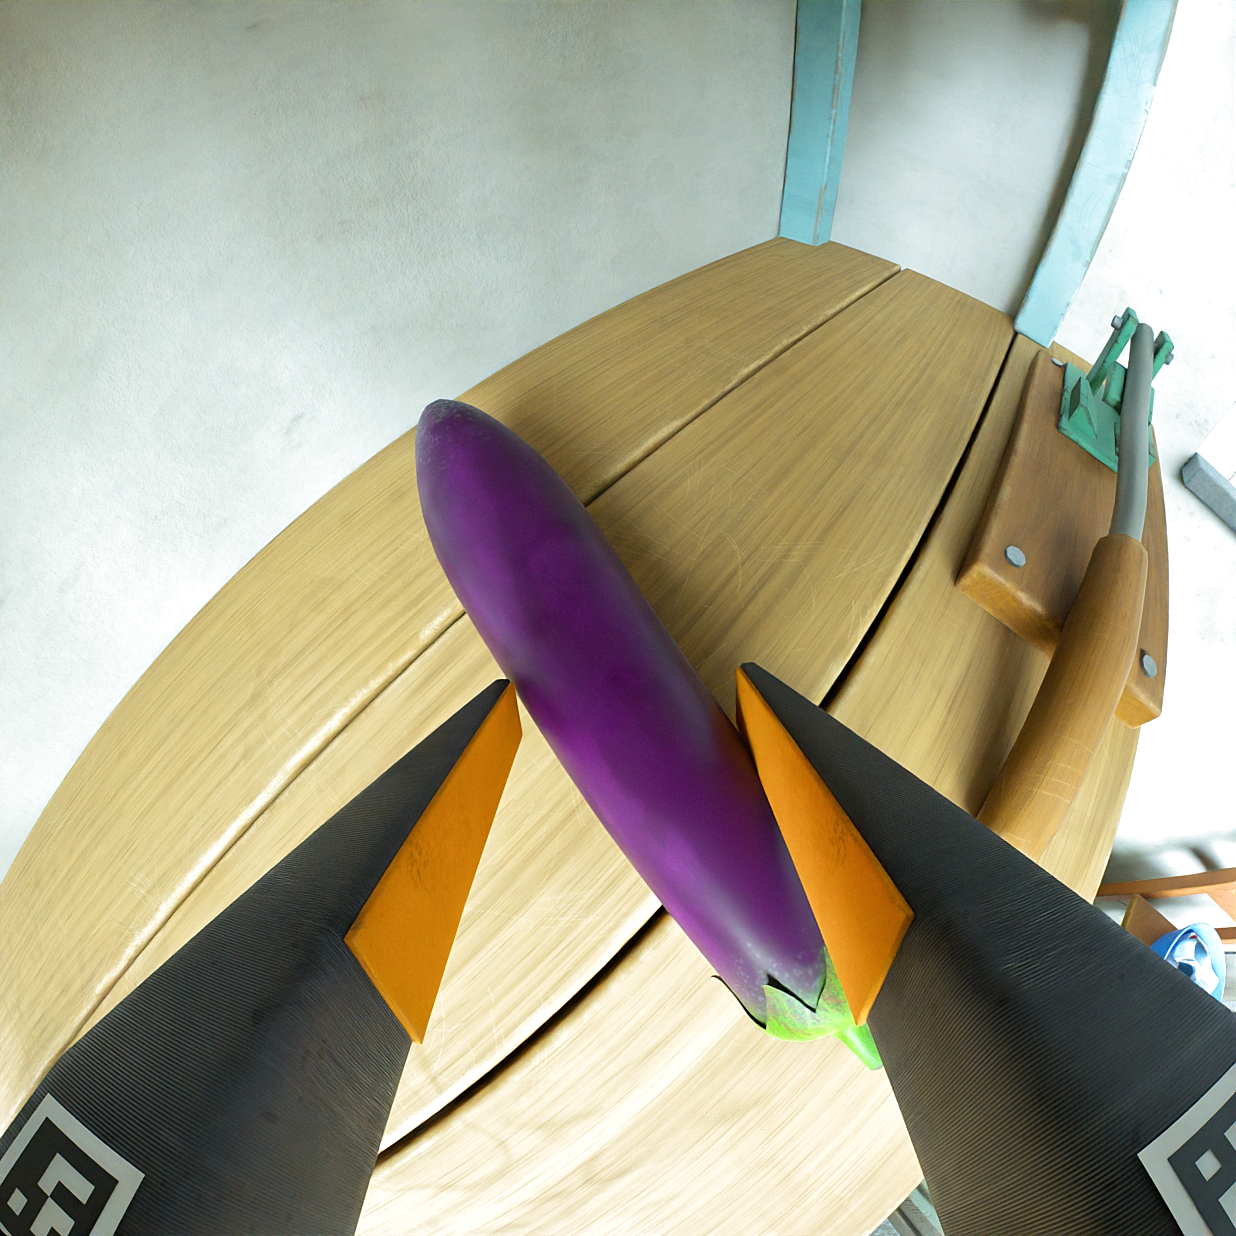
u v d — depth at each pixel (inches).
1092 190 5.57
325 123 3.77
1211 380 6.68
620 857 4.62
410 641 6.10
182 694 5.83
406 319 7.13
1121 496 4.60
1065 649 4.17
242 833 4.93
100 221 2.37
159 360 4.21
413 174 5.33
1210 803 12.87
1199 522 9.35
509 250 7.68
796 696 3.51
